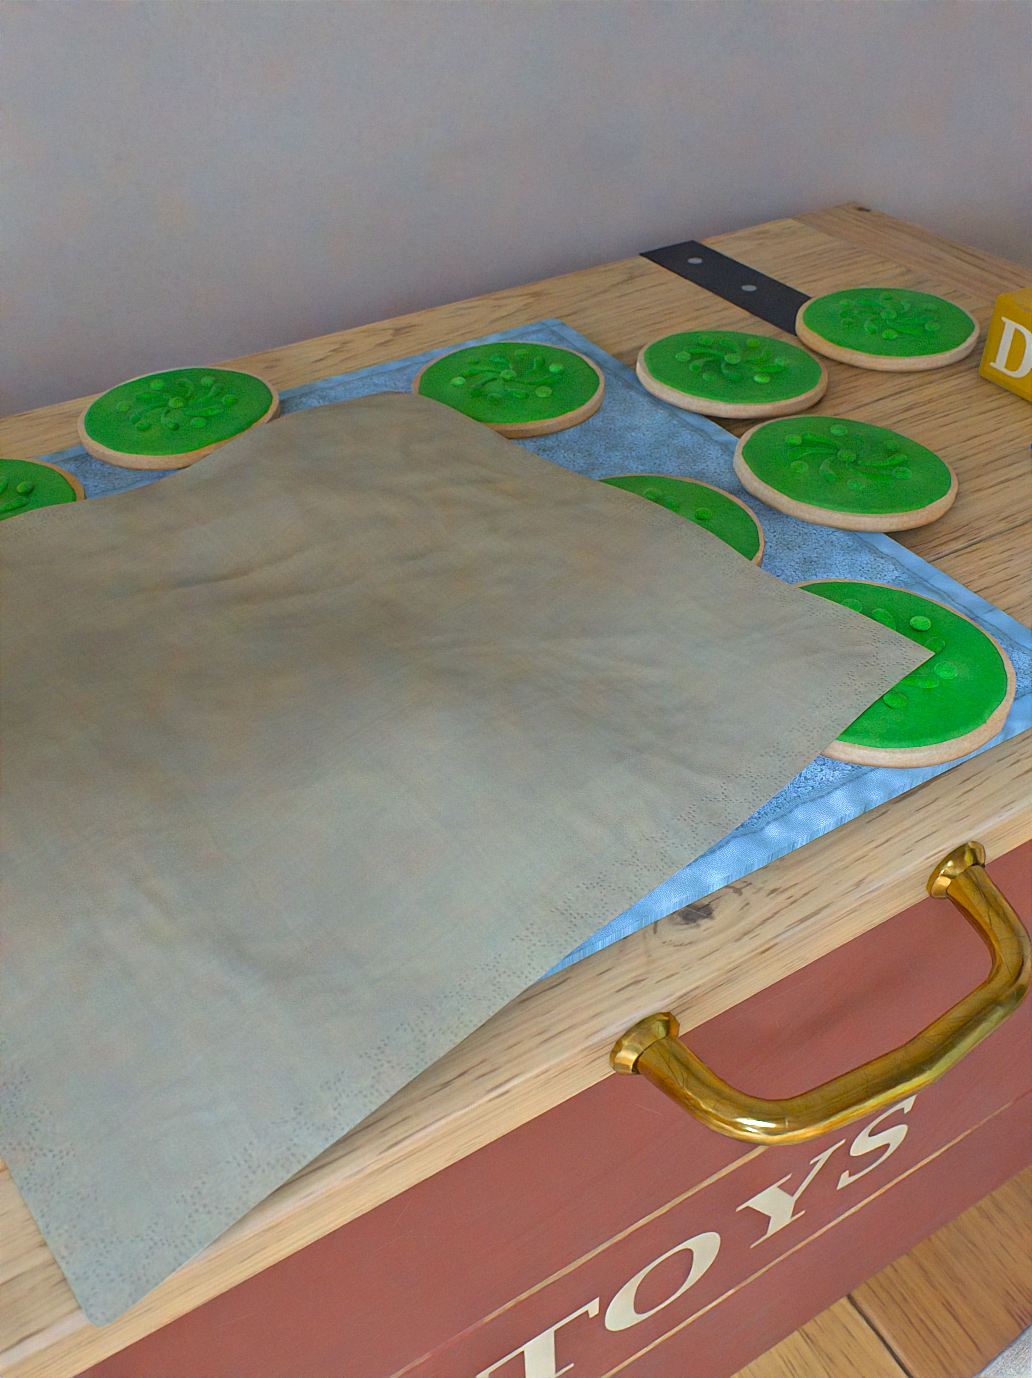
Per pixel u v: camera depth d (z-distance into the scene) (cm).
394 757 33.1
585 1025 28.2
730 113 69.2
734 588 39.7
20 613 41.1
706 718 35.3
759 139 71.3
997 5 74.7
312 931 29.8
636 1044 28.2
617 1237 39.9
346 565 42.1
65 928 29.8
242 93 54.7
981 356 55.8
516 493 44.8
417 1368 37.2
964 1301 67.5
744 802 32.7
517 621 39.1
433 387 52.4
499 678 36.1
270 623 40.2
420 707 34.7
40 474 47.5
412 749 33.3
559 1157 33.4
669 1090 27.9
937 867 32.3
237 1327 29.3
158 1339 27.6
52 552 43.4
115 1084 27.0
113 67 51.4
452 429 48.5
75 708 35.6
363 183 60.2
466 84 60.0
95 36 50.4
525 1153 32.1
